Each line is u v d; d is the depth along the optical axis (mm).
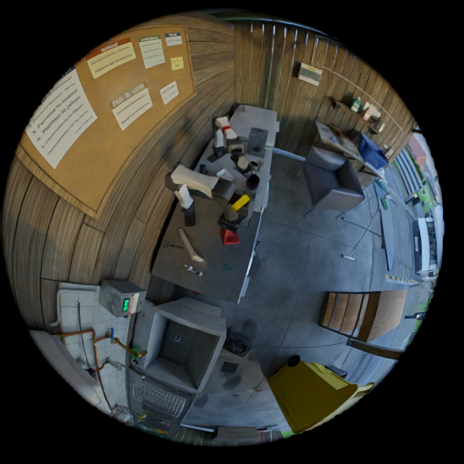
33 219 120
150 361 716
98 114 225
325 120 1293
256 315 1495
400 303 445
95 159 313
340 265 1610
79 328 266
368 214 1845
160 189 823
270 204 1938
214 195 512
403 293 474
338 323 1124
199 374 670
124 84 230
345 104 845
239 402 935
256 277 1646
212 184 502
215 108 1124
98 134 275
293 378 838
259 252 1740
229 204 537
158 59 249
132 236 671
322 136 1246
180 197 729
